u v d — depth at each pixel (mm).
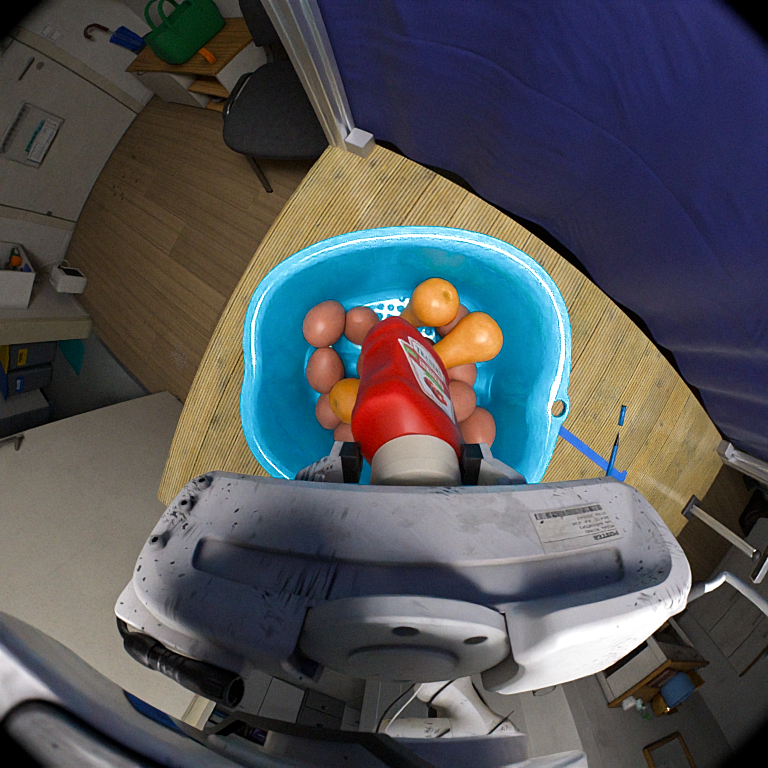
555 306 303
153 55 627
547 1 76
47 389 1485
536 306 322
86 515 547
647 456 489
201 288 1255
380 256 342
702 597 1190
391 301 487
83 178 1084
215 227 1206
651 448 485
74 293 1334
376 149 450
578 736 420
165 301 1280
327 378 429
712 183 126
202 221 1205
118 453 817
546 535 85
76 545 454
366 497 110
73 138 796
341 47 227
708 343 310
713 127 80
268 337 360
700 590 53
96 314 1335
